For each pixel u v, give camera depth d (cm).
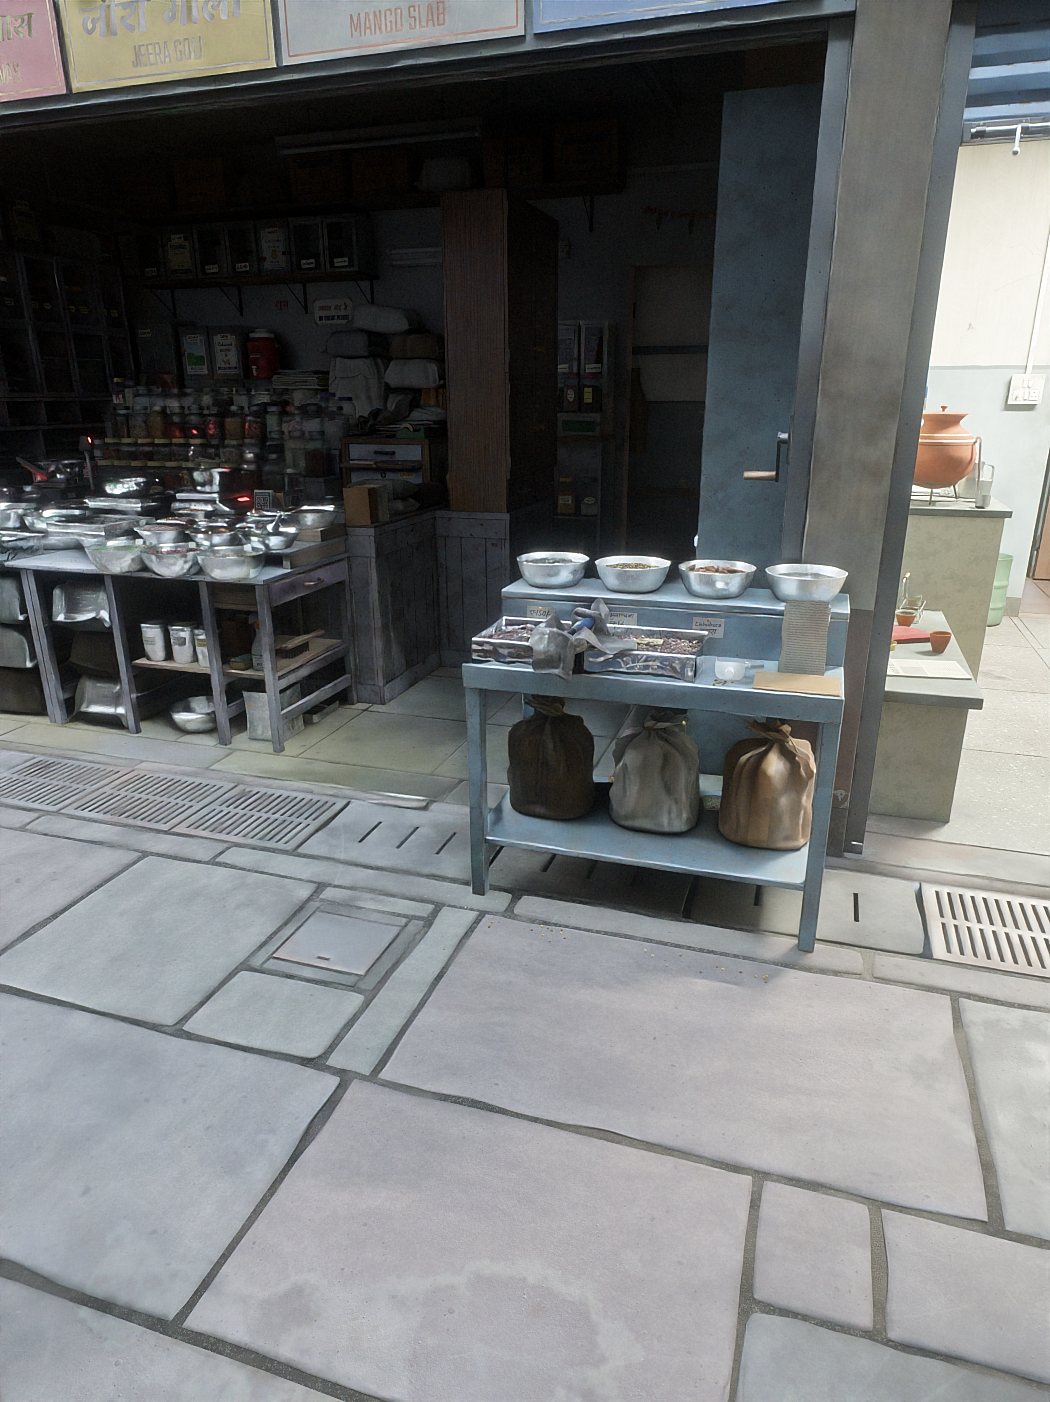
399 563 399.1
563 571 242.1
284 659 360.6
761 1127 168.8
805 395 232.4
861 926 232.3
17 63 265.0
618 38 216.9
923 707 278.1
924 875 256.5
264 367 618.1
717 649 232.3
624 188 539.9
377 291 606.4
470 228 381.8
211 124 555.7
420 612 425.8
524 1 219.7
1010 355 506.8
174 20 246.9
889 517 235.6
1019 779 319.5
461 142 559.9
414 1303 136.4
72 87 262.1
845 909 239.9
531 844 237.4
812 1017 198.6
